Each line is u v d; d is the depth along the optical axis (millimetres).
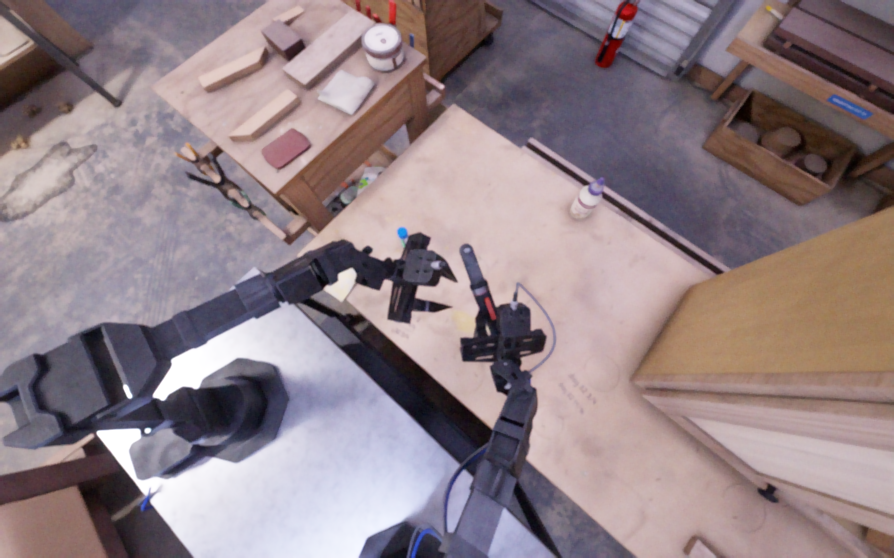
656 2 1755
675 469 744
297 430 732
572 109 1912
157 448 673
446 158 979
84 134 1870
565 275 875
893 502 430
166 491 699
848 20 1292
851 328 391
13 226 1708
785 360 441
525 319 511
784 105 1783
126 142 1854
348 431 731
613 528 712
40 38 1595
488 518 390
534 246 898
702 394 575
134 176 1791
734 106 1746
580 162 1810
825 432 401
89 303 1591
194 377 764
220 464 713
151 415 497
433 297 858
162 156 1827
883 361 336
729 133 1688
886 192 1750
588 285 867
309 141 830
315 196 917
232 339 789
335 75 890
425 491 698
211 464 713
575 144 1844
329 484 702
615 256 890
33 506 827
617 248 896
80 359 359
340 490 698
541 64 2008
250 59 881
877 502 455
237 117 852
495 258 889
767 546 702
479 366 809
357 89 853
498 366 528
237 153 821
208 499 694
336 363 773
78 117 1903
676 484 736
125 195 1758
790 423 436
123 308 1584
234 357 777
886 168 1694
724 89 1829
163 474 697
